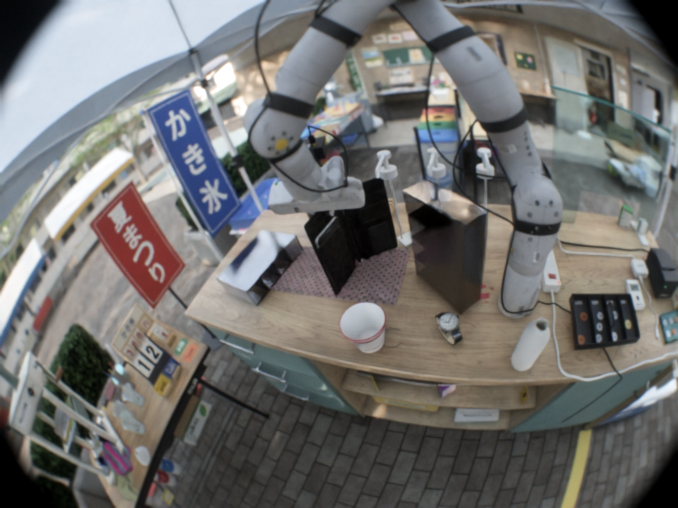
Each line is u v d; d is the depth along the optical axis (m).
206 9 0.668
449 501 0.737
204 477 1.041
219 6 0.689
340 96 3.981
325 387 0.910
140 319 1.095
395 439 1.112
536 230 0.351
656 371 0.224
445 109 2.948
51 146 0.416
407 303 0.646
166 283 1.541
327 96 3.795
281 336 0.676
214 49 1.043
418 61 3.787
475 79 0.249
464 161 2.932
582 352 0.369
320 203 0.552
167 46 0.804
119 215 1.164
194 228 2.536
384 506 0.819
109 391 0.796
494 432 0.947
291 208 0.574
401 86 4.143
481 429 0.931
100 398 1.099
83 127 0.574
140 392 0.844
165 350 1.008
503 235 0.706
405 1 0.219
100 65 0.441
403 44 3.619
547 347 0.427
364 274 0.757
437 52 0.263
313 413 1.339
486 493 0.691
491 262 0.652
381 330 0.523
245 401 1.483
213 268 2.720
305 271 0.833
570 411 0.537
